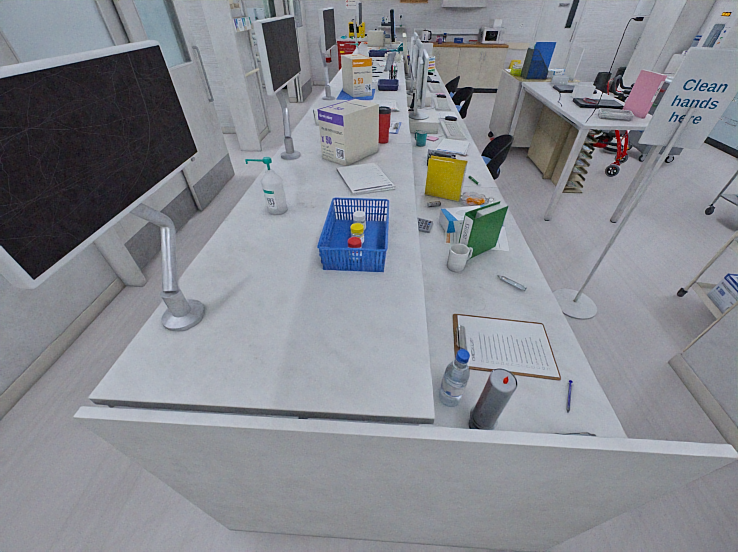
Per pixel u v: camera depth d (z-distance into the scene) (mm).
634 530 1330
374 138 1633
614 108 2902
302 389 674
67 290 1993
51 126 437
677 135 1515
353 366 716
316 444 649
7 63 1514
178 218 2956
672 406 1732
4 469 1490
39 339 1843
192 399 656
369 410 640
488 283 1291
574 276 2532
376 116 1574
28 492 1422
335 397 661
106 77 517
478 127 5378
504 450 615
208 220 3135
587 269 2597
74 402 1735
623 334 2100
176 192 2916
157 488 1435
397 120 2121
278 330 792
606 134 3828
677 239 2923
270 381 687
